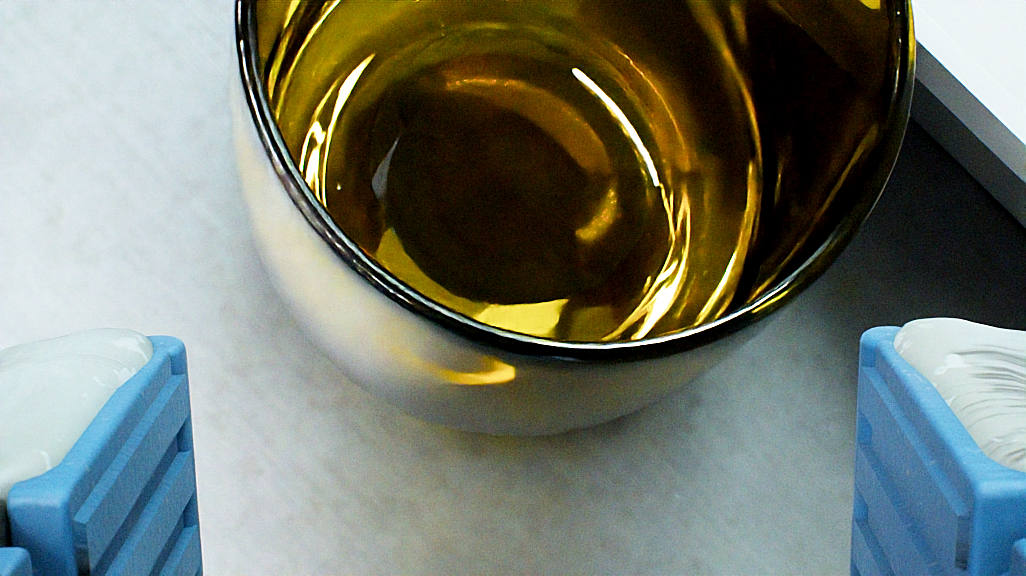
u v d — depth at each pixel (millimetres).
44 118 255
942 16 274
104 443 98
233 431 249
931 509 97
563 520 252
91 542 93
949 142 263
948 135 260
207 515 246
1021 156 235
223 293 253
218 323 252
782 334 263
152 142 257
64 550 92
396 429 252
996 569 91
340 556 247
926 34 233
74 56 258
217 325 252
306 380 252
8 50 257
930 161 273
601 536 253
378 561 248
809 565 256
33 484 92
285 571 245
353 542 248
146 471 105
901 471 104
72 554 92
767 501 257
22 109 255
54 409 101
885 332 115
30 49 257
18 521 91
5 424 99
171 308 252
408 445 252
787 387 261
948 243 270
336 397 252
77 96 257
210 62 261
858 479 116
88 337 112
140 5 261
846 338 264
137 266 252
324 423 251
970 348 107
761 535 256
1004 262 271
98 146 255
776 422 260
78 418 100
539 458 254
